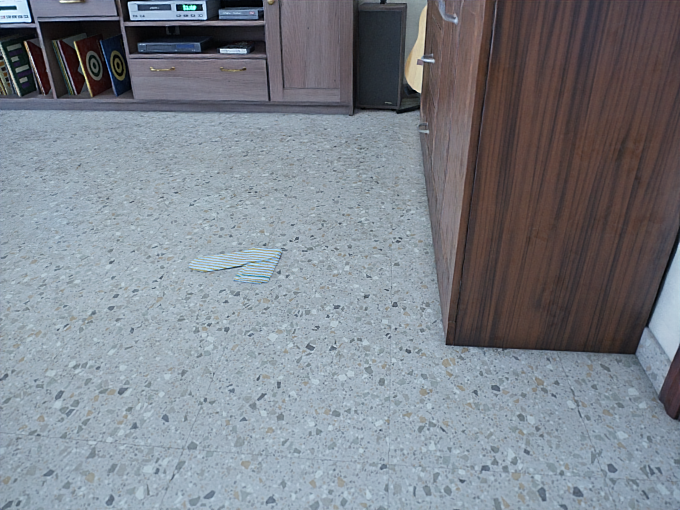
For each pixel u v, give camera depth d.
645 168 1.054
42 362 1.270
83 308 1.459
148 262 1.669
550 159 1.063
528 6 0.931
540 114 1.022
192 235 1.821
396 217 1.930
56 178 2.276
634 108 0.999
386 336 1.351
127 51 2.978
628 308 1.218
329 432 1.087
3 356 1.288
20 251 1.734
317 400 1.164
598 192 1.088
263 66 2.936
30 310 1.452
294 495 0.962
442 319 1.402
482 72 0.995
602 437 1.067
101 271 1.625
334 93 2.975
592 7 0.921
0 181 2.255
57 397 1.171
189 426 1.101
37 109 3.239
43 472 1.001
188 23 2.874
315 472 1.004
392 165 2.376
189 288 1.542
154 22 2.887
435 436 1.076
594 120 1.017
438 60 1.810
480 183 1.102
